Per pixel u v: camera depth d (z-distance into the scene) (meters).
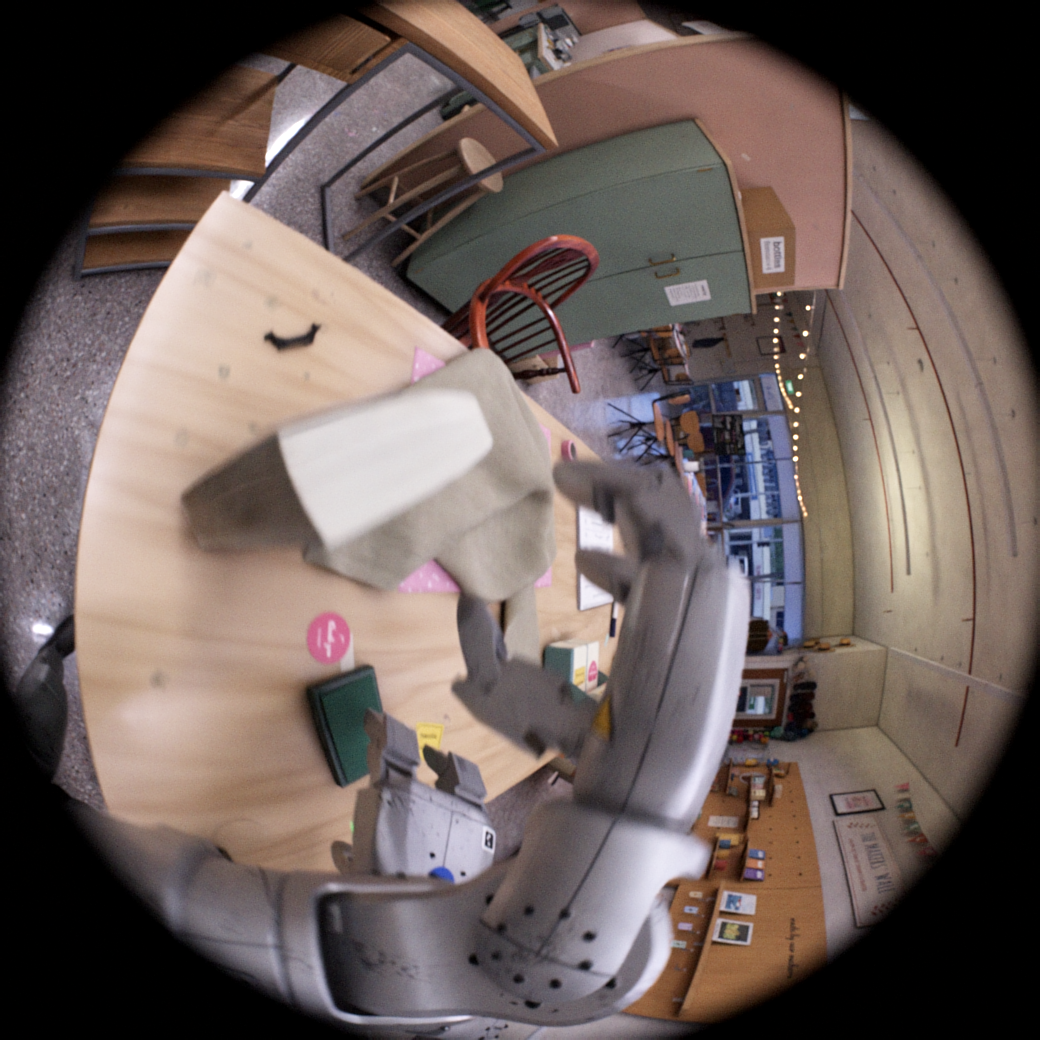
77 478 0.529
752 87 0.606
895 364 2.963
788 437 6.697
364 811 0.158
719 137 0.919
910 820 1.365
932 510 2.589
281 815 0.217
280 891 0.060
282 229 0.243
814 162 0.843
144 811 0.122
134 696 0.147
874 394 3.878
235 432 0.233
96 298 0.487
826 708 4.079
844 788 2.379
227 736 0.200
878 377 3.593
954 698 1.736
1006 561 1.243
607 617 0.867
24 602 0.359
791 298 6.822
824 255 1.376
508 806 2.036
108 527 0.148
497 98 0.513
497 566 0.489
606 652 0.855
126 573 0.157
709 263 1.288
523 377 1.455
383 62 0.326
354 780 0.276
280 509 0.123
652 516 0.136
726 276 1.340
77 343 0.470
